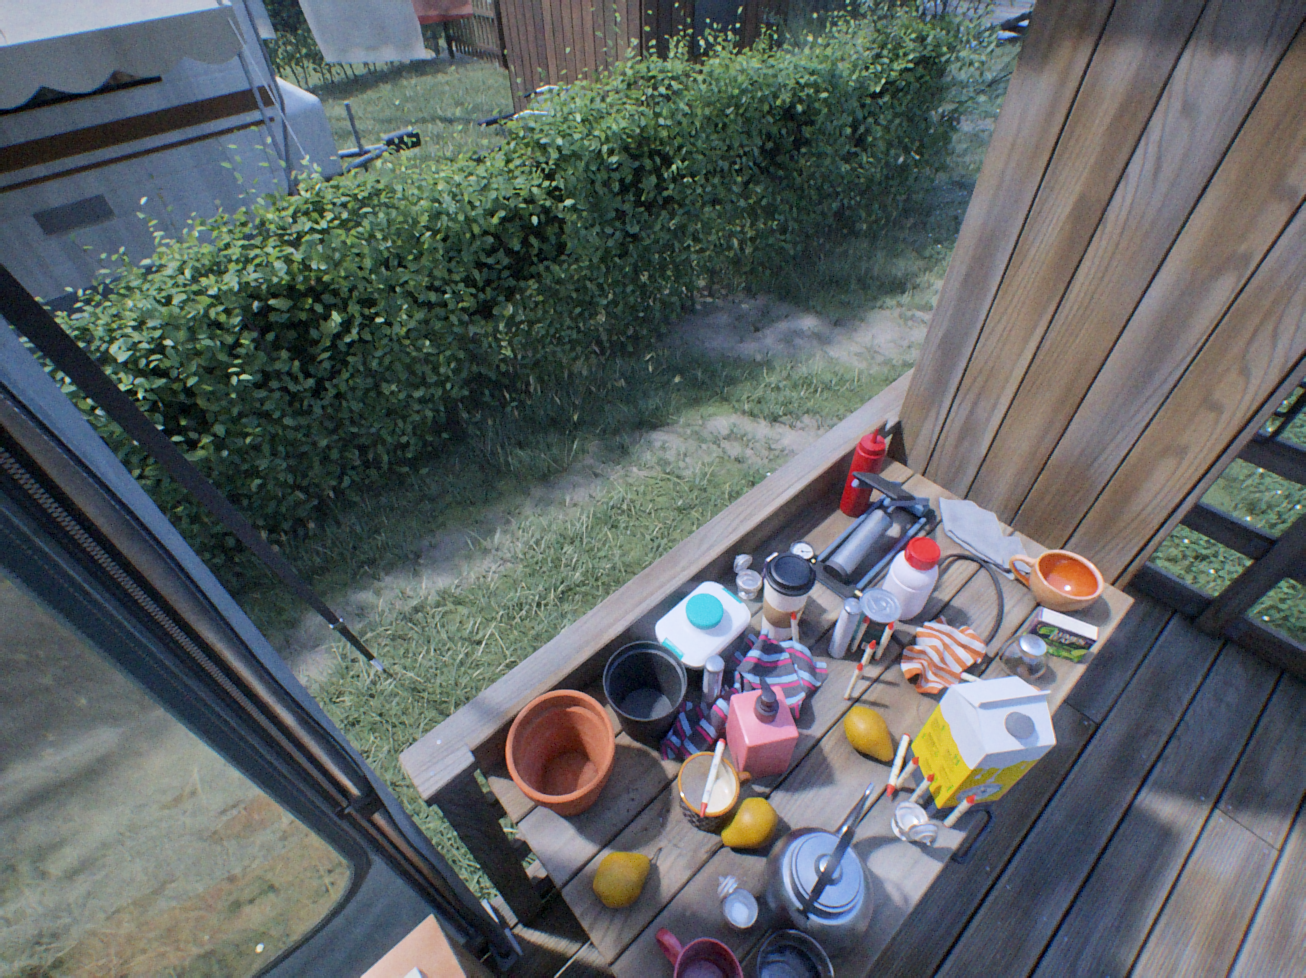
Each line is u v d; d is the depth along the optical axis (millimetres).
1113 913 1549
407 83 8998
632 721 927
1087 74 912
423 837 998
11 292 470
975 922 1552
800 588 1004
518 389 3960
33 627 2790
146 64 2629
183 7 2646
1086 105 929
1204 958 1481
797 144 4390
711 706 1010
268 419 2791
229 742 668
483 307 3443
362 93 8669
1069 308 1074
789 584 1002
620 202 3305
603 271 3499
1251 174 832
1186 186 887
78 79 2514
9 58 2373
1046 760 1802
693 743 979
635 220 3434
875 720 958
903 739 982
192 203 4391
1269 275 865
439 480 3406
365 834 937
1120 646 2026
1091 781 1756
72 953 2028
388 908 1114
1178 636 2039
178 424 2656
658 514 3185
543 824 941
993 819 979
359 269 2877
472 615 2829
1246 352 923
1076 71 919
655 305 3961
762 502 1300
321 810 839
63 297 4194
